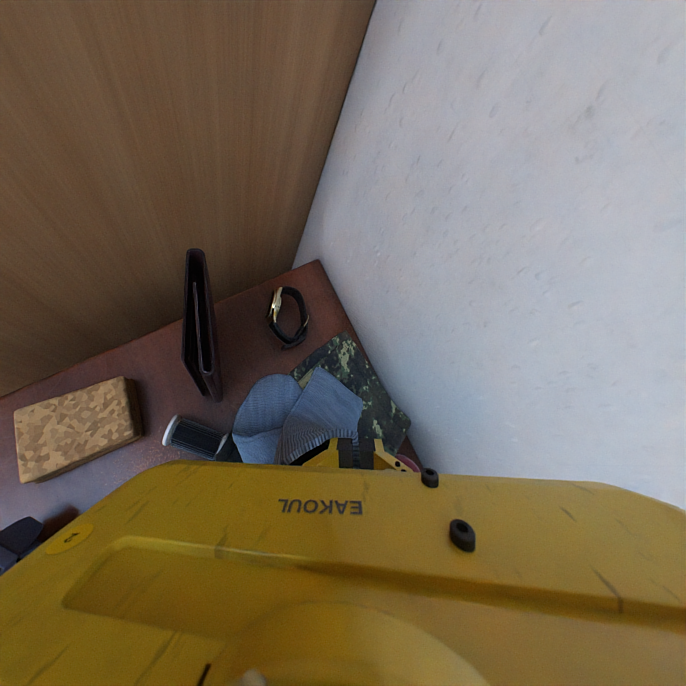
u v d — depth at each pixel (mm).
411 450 333
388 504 68
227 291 370
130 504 74
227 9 135
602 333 146
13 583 51
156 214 201
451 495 70
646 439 146
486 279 188
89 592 51
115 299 243
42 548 60
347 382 315
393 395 338
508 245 169
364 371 332
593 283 141
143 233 207
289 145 233
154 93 142
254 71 166
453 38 154
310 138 243
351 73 215
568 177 135
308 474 84
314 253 376
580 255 142
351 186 267
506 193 159
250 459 212
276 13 150
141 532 63
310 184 298
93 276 208
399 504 68
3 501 166
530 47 130
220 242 276
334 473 84
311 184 300
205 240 259
